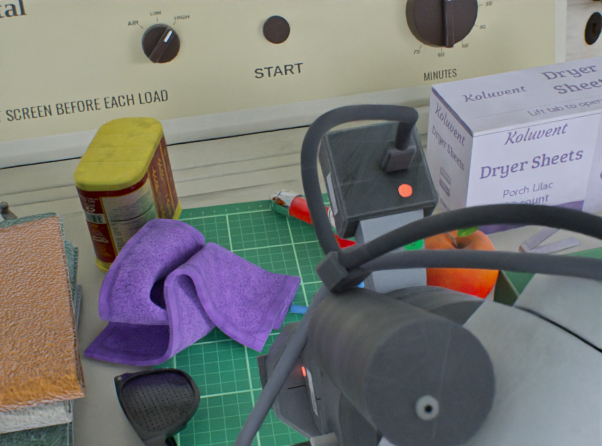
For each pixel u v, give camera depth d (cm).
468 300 30.9
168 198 71.1
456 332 21.8
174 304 58.9
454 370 21.8
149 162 66.3
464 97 69.3
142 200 65.4
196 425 55.9
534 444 22.7
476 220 24.6
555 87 70.2
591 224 22.5
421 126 82.1
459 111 67.6
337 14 83.7
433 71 87.4
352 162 37.0
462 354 21.9
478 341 21.9
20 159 81.5
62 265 52.9
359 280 30.6
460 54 87.4
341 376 24.5
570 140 68.2
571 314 23.7
